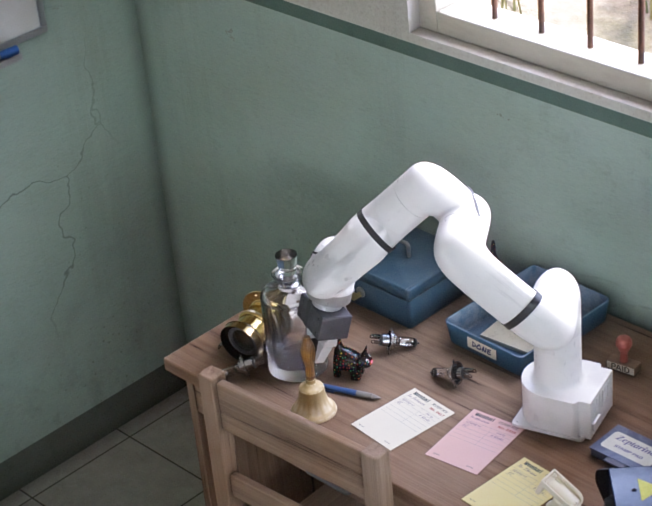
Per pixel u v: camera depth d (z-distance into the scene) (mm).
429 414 3158
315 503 3464
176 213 4331
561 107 3253
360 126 3688
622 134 3175
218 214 4203
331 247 2957
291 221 4006
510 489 2967
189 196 4258
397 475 3025
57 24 3938
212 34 3915
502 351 3226
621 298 3356
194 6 3918
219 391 3109
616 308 3377
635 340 3298
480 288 2863
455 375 3211
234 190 4113
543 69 3278
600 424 3096
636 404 3135
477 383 3227
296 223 3995
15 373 4180
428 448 3080
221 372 3114
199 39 3957
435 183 2908
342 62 3640
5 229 4020
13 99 3918
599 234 3324
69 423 4357
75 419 4367
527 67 3291
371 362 3250
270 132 3918
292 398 3235
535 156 3357
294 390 3256
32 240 4086
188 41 3990
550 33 3299
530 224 3447
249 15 3793
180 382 4592
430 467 3036
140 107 4190
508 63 3311
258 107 3910
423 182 2906
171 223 4367
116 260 4293
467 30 3386
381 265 3425
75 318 4259
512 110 3348
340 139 3753
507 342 3306
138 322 4414
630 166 3194
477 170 3489
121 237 4281
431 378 3251
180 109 4128
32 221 4068
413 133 3578
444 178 2919
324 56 3673
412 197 2915
